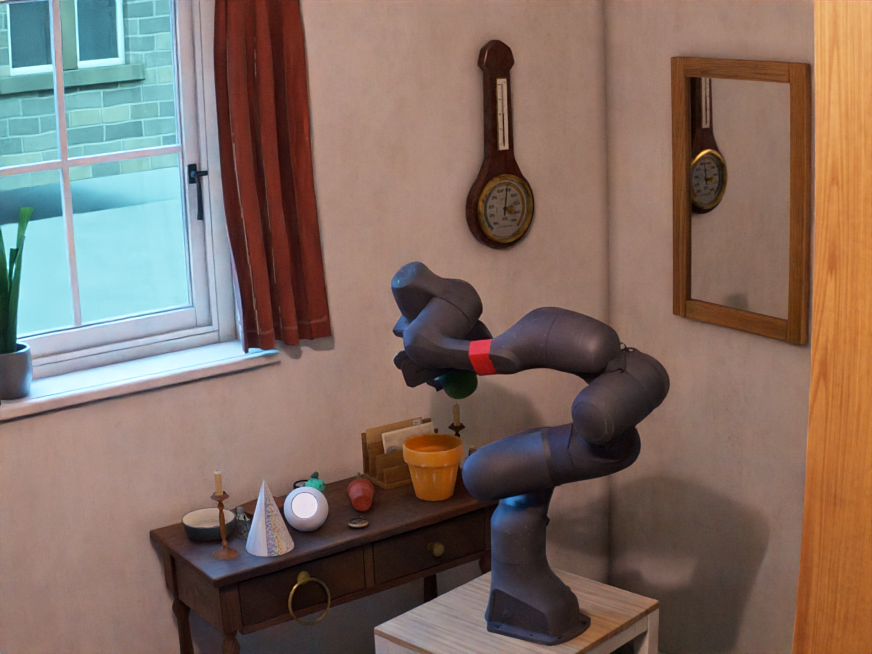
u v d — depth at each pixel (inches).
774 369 127.60
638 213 140.04
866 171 43.13
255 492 123.07
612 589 108.33
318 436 126.26
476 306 99.11
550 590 100.99
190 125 119.62
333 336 125.40
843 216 44.37
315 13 118.24
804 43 117.48
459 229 132.13
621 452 92.19
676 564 143.72
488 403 138.19
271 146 114.02
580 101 138.83
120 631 116.69
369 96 123.24
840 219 44.51
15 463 108.14
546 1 133.88
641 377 90.96
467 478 98.39
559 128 137.71
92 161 114.95
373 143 124.40
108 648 116.19
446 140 129.36
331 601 113.69
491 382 137.94
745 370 130.88
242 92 111.23
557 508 146.84
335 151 122.08
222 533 109.10
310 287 119.20
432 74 127.04
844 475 46.07
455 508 118.82
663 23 131.98
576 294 143.01
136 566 116.71
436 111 128.06
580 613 103.53
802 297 121.74
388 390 130.27
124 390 112.14
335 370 126.17
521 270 137.82
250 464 122.25
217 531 112.44
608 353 90.60
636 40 135.65
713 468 136.77
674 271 135.39
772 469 129.78
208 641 122.55
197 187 119.69
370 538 113.63
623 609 104.52
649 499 145.85
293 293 119.85
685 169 131.76
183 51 117.85
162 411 115.89
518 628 101.38
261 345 117.41
